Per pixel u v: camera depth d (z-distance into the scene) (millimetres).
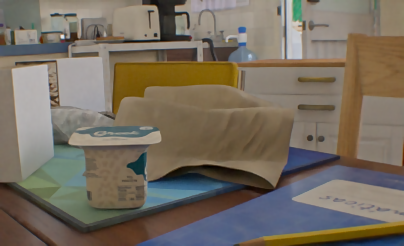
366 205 308
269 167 409
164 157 452
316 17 2890
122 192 329
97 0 5250
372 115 2037
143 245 262
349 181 364
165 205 345
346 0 3115
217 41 4743
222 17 4660
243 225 285
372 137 2052
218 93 509
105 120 557
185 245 260
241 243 246
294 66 2150
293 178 412
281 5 4059
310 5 2838
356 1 3202
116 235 302
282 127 447
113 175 326
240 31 4185
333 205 312
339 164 452
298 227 277
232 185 387
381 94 611
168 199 358
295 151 498
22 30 2364
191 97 519
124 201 331
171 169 411
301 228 276
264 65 2210
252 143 451
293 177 415
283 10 4080
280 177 417
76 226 315
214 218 299
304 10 2825
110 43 2317
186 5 5065
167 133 465
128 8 2395
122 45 2283
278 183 400
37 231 314
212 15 4769
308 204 317
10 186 420
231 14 4556
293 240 247
